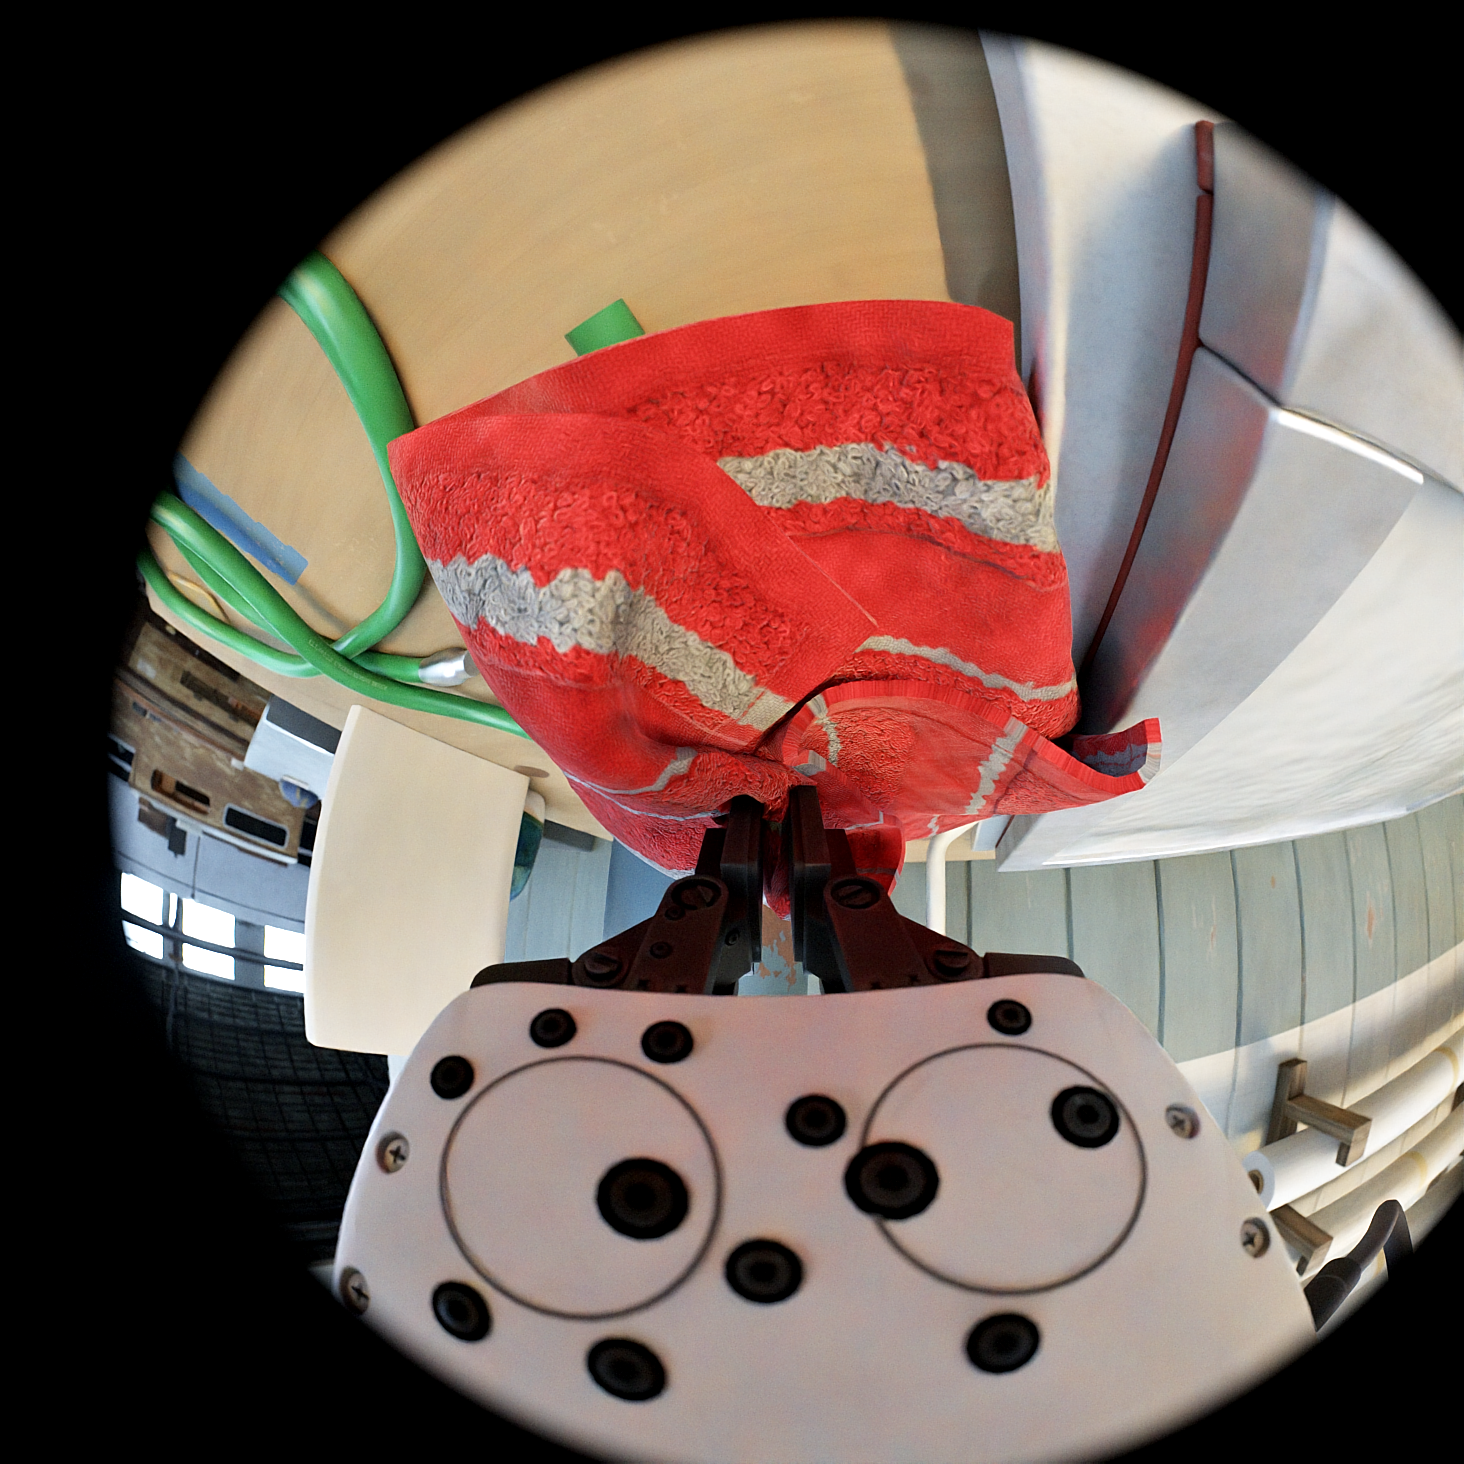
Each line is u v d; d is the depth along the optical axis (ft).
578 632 0.185
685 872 0.461
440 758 0.710
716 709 0.297
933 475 0.196
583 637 0.187
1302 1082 1.002
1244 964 1.428
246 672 0.326
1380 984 1.052
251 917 8.939
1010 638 0.253
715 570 0.234
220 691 2.924
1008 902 1.834
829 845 0.349
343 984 0.397
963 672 0.298
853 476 0.218
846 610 0.269
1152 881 1.701
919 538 0.236
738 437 0.194
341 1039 0.346
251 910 9.085
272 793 5.348
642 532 0.186
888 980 0.201
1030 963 0.244
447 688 0.509
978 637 0.268
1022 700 0.291
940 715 0.312
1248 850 1.605
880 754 0.397
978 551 0.219
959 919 1.857
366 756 0.542
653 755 0.251
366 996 0.436
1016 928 1.786
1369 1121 0.485
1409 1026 0.832
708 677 0.278
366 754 0.542
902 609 0.280
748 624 0.261
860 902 0.261
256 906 9.591
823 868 0.280
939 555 0.237
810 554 0.255
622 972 0.201
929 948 0.248
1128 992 1.557
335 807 0.465
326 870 0.426
